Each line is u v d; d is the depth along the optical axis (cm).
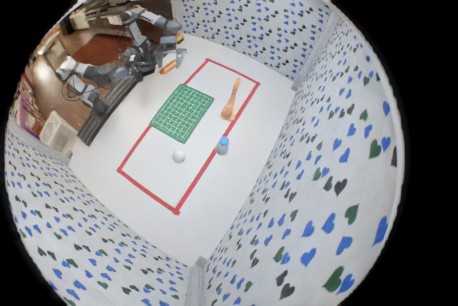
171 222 74.5
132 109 88.8
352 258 8.4
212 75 95.4
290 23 58.5
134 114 88.0
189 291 42.1
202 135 85.3
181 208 76.3
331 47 42.2
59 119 113.4
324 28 45.0
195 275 53.1
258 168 81.6
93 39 219.3
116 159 81.4
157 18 56.7
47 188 38.5
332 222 16.2
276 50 83.0
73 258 23.6
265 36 77.9
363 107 17.2
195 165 81.5
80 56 206.2
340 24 27.6
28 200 22.0
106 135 84.7
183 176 80.0
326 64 45.9
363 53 14.7
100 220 56.2
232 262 41.5
